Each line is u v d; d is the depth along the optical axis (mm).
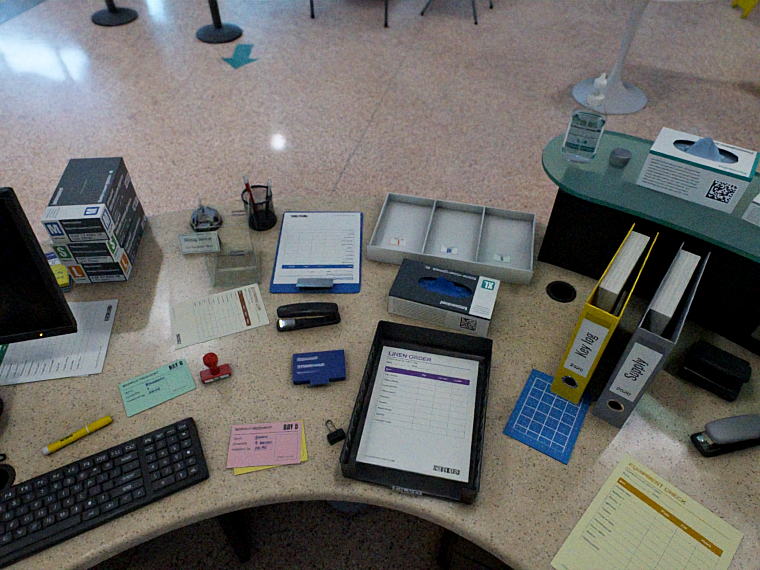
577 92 3590
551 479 1055
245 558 1640
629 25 3263
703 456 1091
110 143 3168
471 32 4248
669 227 1220
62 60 3843
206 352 1249
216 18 4069
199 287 1385
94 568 1649
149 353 1246
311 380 1181
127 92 3565
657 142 1139
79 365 1220
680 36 4198
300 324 1296
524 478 1055
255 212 1483
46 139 3185
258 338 1277
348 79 3726
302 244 1490
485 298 1277
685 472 1069
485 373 1197
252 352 1250
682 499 1032
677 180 1131
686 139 1146
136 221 1478
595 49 4054
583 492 1039
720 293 1238
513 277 1384
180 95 3551
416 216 1570
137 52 3949
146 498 1011
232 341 1270
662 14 4477
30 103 3449
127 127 3285
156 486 1019
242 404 1158
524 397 1173
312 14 4378
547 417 1142
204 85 3644
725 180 1082
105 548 968
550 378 1207
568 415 1146
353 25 4319
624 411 1089
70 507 999
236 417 1138
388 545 1693
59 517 982
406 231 1526
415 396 1164
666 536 987
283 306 1268
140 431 1116
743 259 1162
